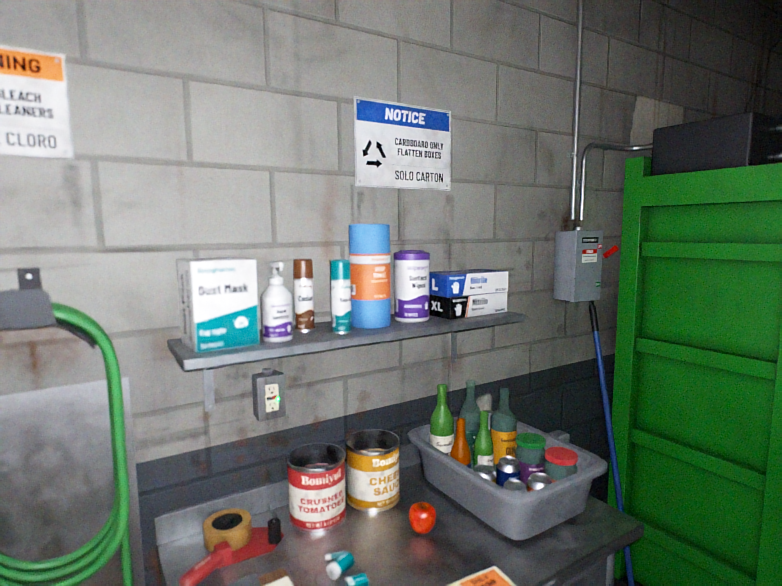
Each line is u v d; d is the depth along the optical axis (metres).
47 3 1.011
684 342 1.919
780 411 1.615
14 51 0.987
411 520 1.254
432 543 1.225
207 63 1.185
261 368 1.338
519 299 1.849
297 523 1.281
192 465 1.267
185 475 1.260
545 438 1.502
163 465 1.229
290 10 1.277
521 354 1.887
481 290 1.496
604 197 2.057
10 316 0.893
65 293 1.080
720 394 1.822
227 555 1.142
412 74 1.495
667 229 1.942
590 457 1.362
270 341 1.162
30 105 1.009
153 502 1.225
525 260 1.844
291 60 1.292
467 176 1.652
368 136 1.434
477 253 1.712
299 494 1.264
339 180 1.403
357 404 1.515
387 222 1.503
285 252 1.340
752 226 1.694
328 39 1.341
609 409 2.039
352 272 1.317
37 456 1.083
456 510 1.369
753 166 1.627
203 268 1.049
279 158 1.303
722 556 1.860
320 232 1.388
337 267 1.230
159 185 1.157
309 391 1.423
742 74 2.564
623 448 2.113
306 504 1.261
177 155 1.171
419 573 1.119
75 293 1.090
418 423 1.652
